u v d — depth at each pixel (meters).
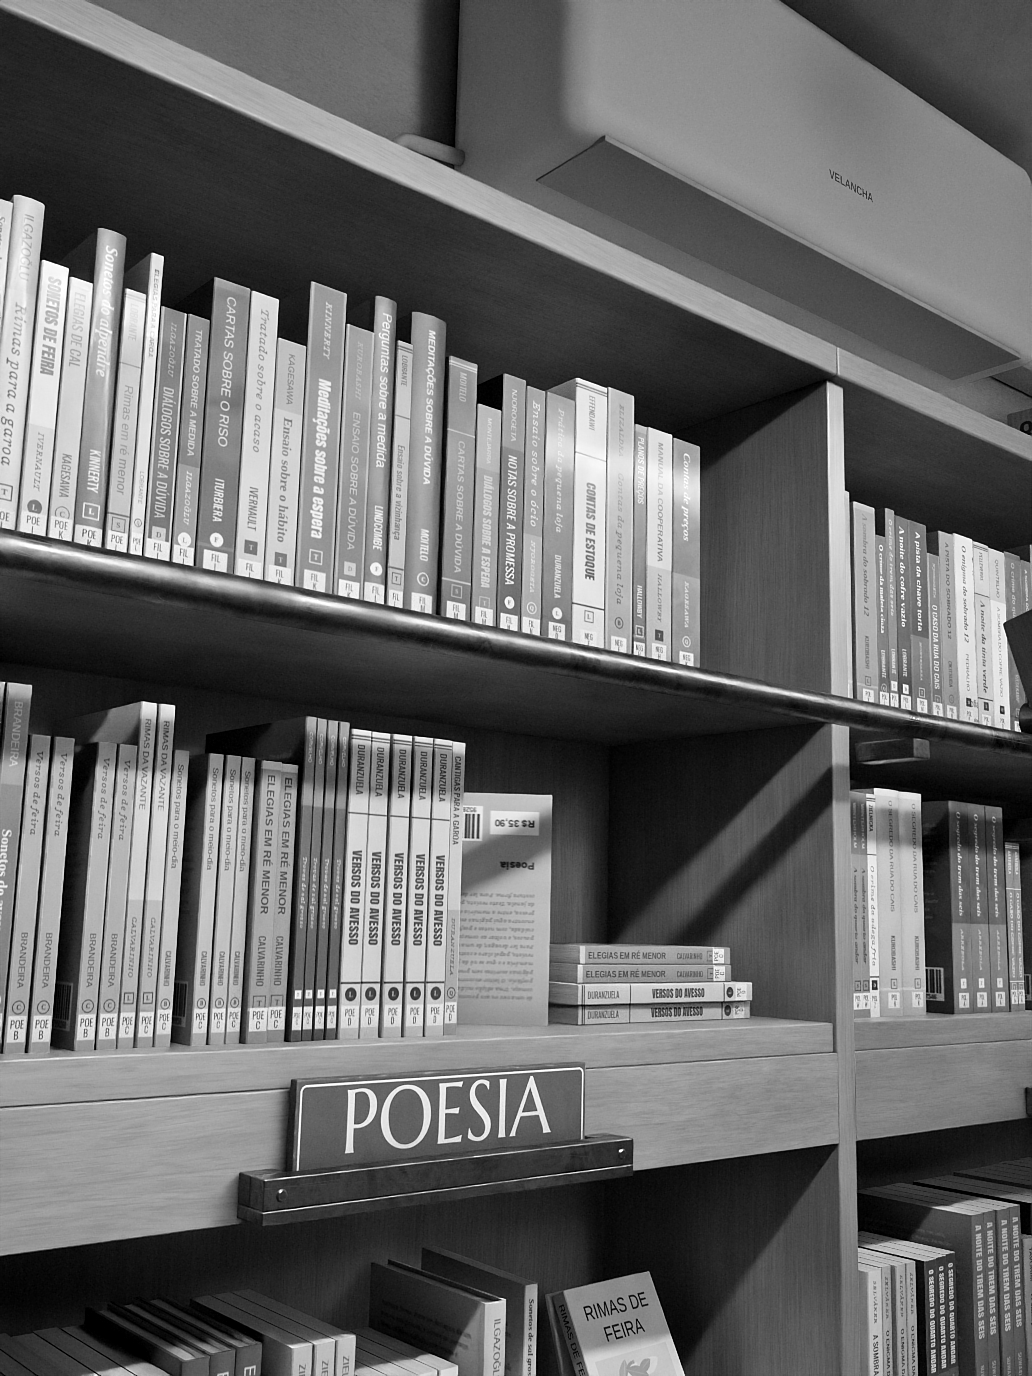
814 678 1.252
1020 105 1.757
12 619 0.888
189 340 0.892
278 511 0.921
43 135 0.914
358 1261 1.182
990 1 1.563
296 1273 1.142
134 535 0.851
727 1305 1.236
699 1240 1.270
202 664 1.031
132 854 0.826
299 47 1.307
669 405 1.361
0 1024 0.763
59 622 0.893
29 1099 0.740
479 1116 0.913
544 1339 1.301
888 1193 1.433
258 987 0.865
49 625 0.903
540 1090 0.949
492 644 0.889
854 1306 1.155
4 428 0.806
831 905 1.205
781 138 1.454
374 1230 1.195
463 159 1.378
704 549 1.379
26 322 0.823
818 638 1.254
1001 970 1.422
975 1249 1.330
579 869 1.400
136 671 1.068
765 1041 1.128
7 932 0.771
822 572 1.261
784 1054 1.141
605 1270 1.356
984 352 1.739
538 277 1.098
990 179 1.736
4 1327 0.988
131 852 0.826
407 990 0.939
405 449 0.997
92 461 0.839
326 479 0.949
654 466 1.168
